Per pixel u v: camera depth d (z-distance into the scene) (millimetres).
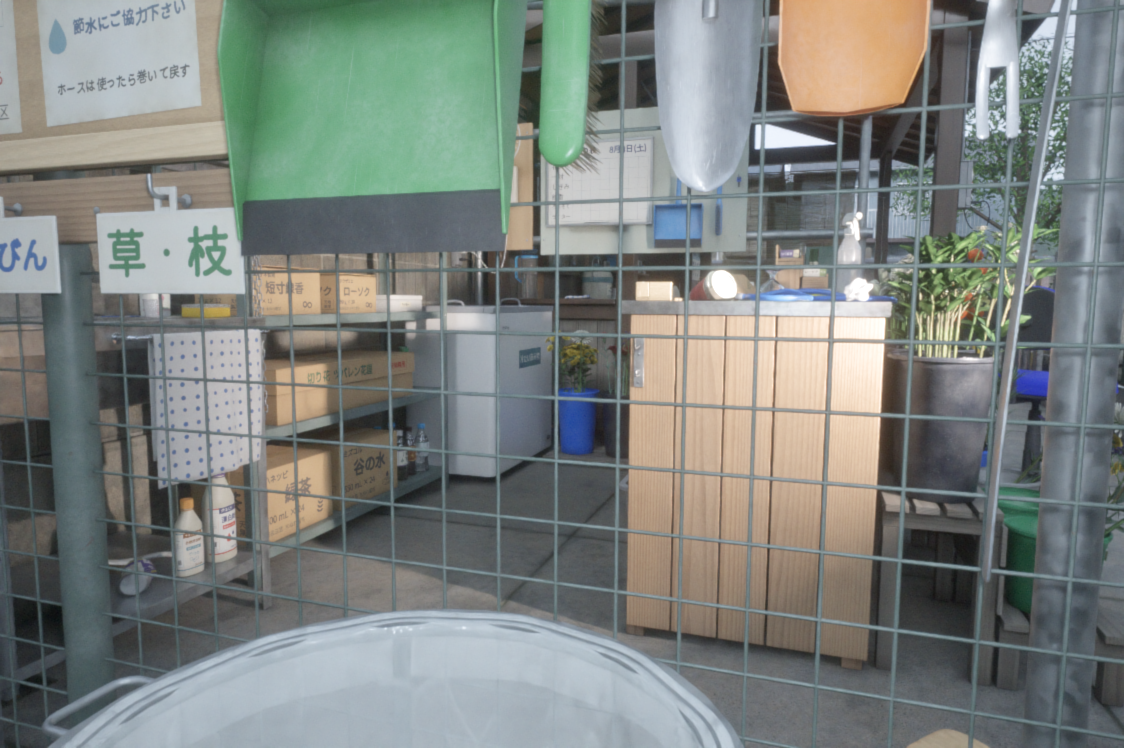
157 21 672
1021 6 486
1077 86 599
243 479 2160
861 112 468
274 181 594
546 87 512
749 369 1667
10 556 1844
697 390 1710
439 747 1367
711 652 1744
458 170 540
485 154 534
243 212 598
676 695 452
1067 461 617
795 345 1629
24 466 1869
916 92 4496
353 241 565
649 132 3701
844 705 1518
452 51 555
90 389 803
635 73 3929
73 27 705
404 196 549
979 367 1559
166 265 656
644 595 612
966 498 1614
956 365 1557
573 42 504
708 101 500
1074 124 602
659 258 7652
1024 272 425
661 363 1732
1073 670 627
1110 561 2375
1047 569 635
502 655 1723
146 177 633
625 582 2174
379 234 557
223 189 659
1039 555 644
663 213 3674
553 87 509
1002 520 1538
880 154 6509
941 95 3469
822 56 475
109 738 416
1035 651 520
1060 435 620
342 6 595
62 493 797
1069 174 608
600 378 4206
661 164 3696
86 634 816
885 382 1911
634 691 1567
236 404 1764
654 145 3699
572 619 1919
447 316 3279
